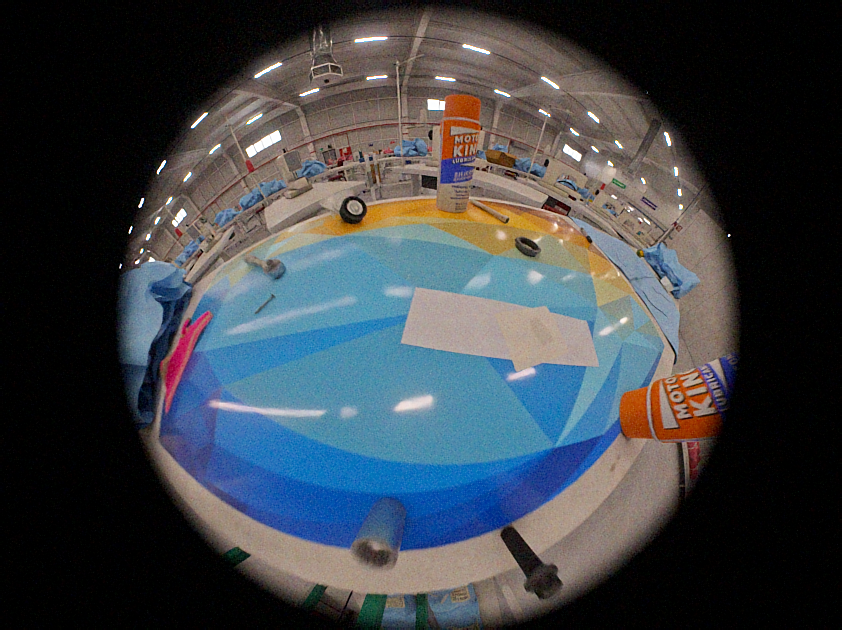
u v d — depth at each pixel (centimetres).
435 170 73.1
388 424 10.8
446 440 10.3
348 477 8.1
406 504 7.2
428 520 6.5
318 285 18.4
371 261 20.7
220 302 17.2
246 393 10.0
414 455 9.6
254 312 16.0
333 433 9.9
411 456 9.5
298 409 10.5
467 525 6.1
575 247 28.6
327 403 11.2
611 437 8.0
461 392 12.3
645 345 13.8
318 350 13.7
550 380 12.5
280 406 10.3
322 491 6.9
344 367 13.1
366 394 12.0
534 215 36.6
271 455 7.5
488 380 12.8
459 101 10.4
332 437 9.7
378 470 8.7
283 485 6.2
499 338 14.9
